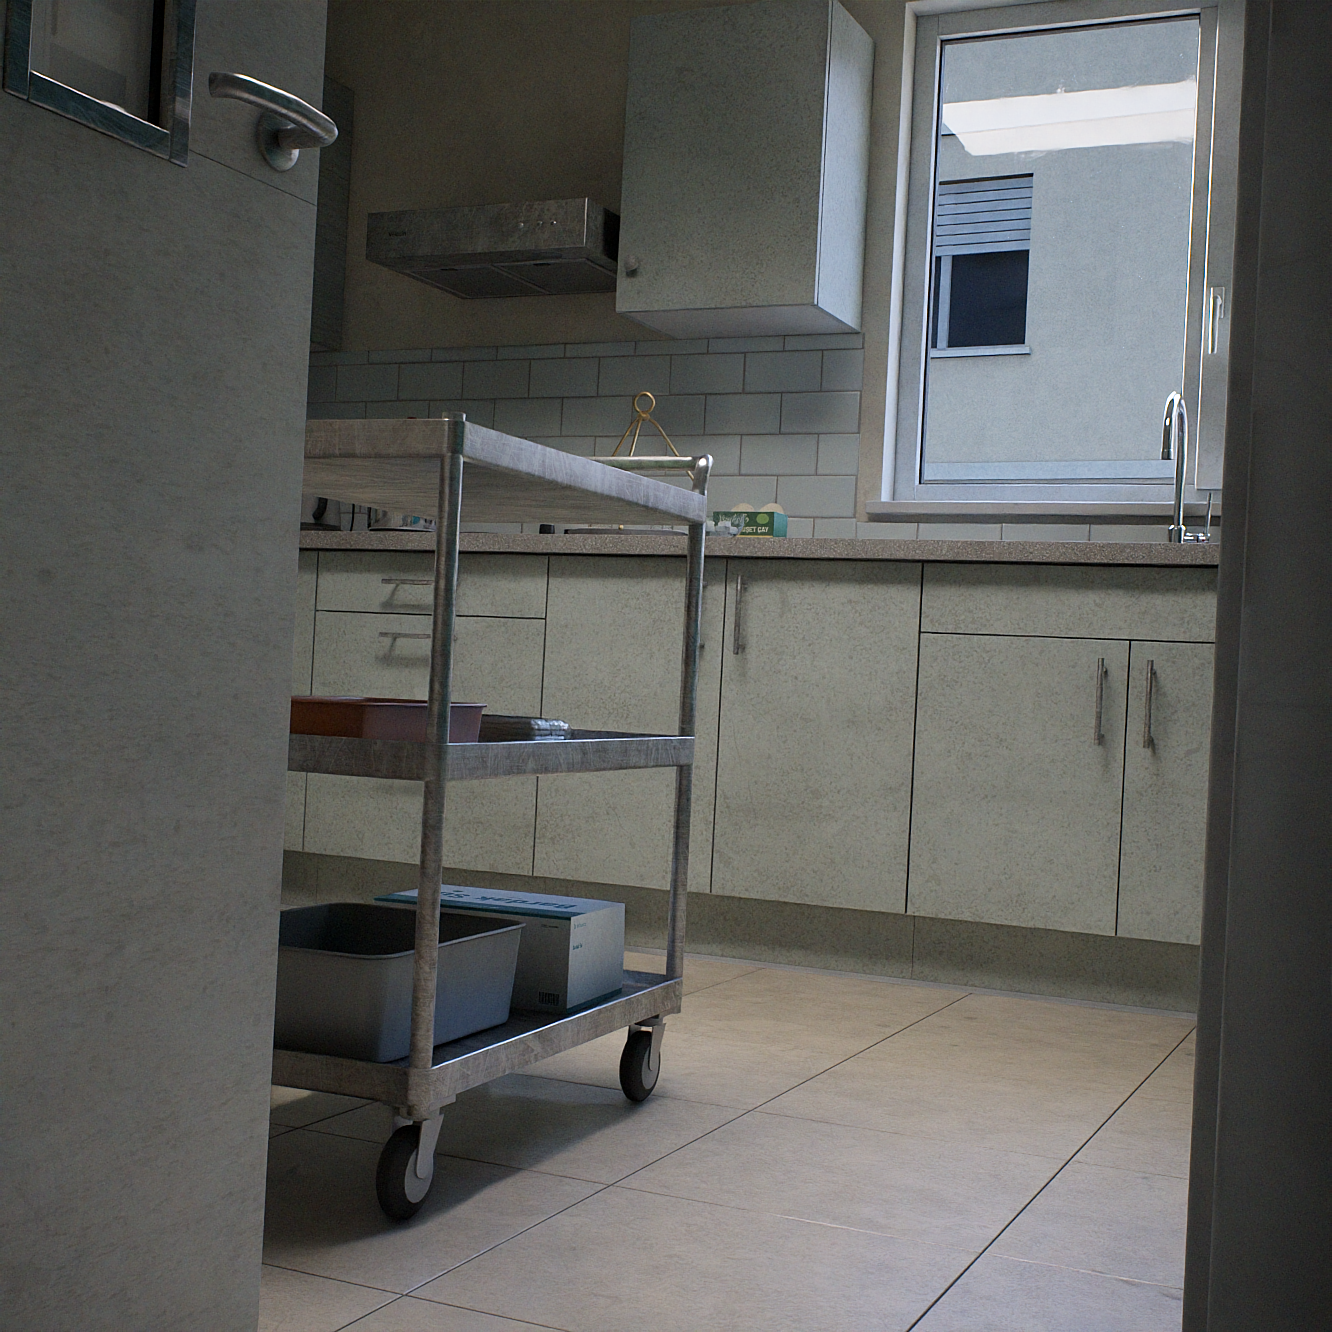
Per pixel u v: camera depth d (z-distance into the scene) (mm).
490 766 2035
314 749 1990
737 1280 1823
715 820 3827
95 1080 1361
